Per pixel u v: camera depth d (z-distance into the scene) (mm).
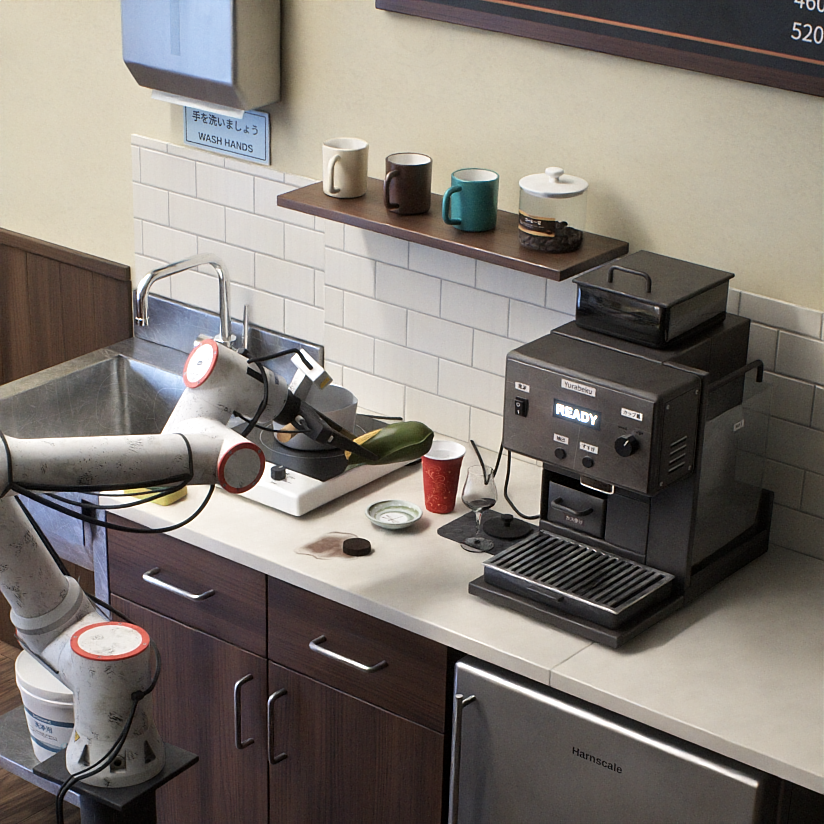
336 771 3598
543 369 3198
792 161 3304
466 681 3313
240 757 3746
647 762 3138
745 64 3266
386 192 3587
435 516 3647
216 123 4038
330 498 3661
